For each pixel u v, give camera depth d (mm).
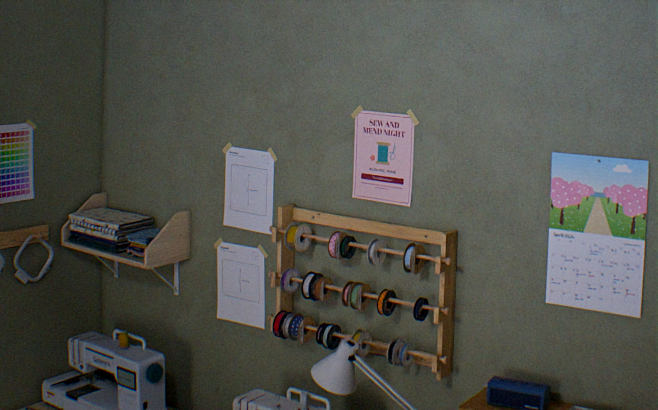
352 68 2901
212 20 3208
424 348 2730
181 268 3249
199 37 3237
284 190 3020
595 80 2497
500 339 2605
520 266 2584
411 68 2792
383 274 2814
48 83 3259
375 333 2821
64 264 3310
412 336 2753
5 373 3053
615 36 2473
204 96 3215
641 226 2408
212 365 3162
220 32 3187
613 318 2438
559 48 2554
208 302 3178
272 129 3054
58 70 3299
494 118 2646
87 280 3405
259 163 3077
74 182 3361
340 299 2892
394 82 2821
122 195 3416
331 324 2818
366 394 2829
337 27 2936
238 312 3105
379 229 2810
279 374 3007
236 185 3126
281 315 2884
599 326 2457
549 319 2532
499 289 2614
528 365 2557
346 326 2877
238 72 3139
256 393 2741
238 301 3106
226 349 3130
